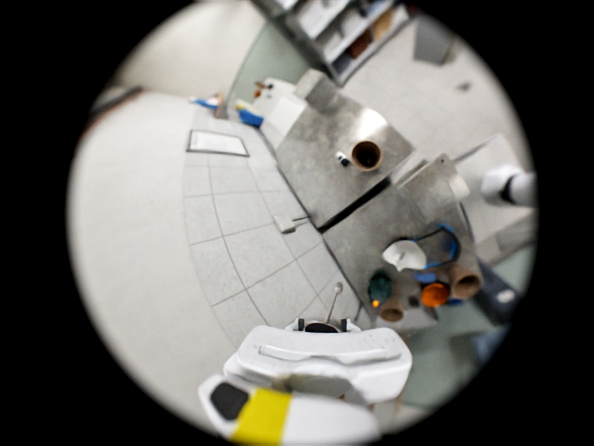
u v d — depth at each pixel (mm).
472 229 212
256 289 320
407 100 689
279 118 861
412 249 319
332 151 488
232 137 689
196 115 555
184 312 154
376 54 612
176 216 263
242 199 488
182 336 115
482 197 168
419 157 821
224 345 162
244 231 414
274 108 879
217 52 379
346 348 75
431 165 173
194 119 520
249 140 829
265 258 409
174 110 419
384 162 359
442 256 246
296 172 647
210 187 403
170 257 200
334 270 599
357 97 1047
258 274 356
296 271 457
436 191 176
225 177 484
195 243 270
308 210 638
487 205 153
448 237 231
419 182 203
